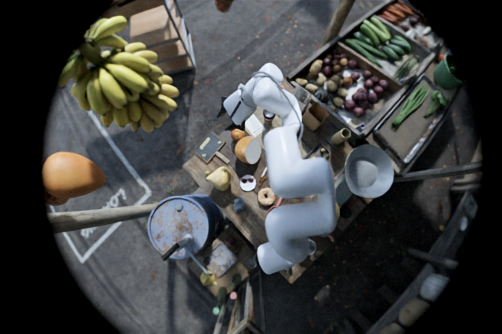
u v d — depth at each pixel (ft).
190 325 5.305
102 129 6.078
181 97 6.318
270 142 1.493
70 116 6.107
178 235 3.373
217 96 6.360
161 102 1.572
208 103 6.315
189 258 5.608
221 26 6.773
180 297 5.425
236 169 3.340
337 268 5.701
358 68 3.985
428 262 5.113
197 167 3.322
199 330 5.292
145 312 5.297
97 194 5.766
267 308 5.469
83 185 1.369
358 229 5.891
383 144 3.219
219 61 6.551
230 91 6.400
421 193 6.121
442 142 6.425
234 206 3.183
